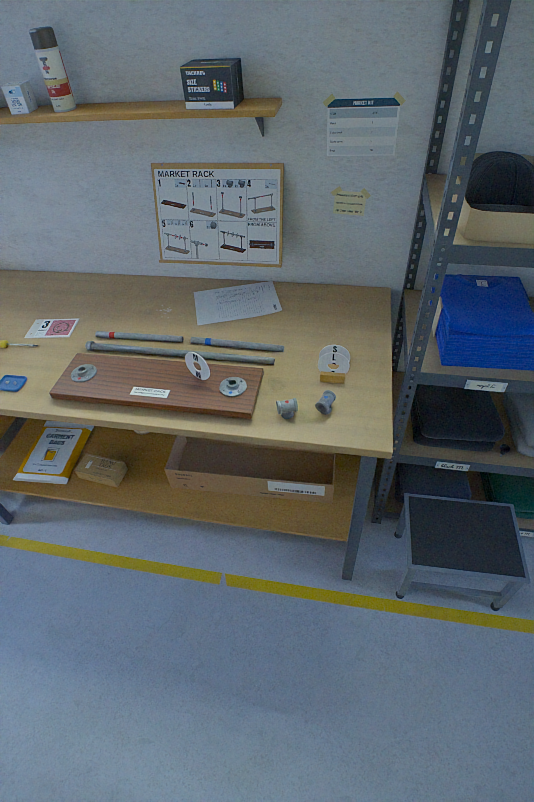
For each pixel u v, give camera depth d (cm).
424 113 122.2
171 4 114.5
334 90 122.2
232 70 114.4
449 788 132.9
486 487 188.7
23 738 147.7
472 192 109.8
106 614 175.3
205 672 159.4
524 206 104.3
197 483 179.8
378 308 153.8
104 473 185.3
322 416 121.4
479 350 126.6
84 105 134.0
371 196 141.1
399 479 193.0
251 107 119.8
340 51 115.6
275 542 192.5
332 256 158.4
